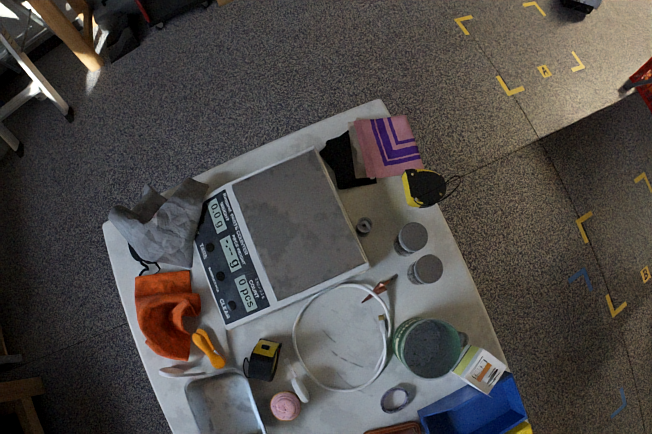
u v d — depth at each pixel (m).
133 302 0.744
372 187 0.782
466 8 1.770
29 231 1.576
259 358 0.636
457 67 1.676
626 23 1.765
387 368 0.697
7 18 1.435
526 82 1.650
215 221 0.719
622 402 1.253
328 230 0.685
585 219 1.477
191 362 0.712
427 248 0.748
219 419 0.680
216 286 0.703
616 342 1.331
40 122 1.730
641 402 1.237
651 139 1.559
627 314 1.357
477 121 1.606
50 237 1.563
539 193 1.516
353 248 0.676
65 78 1.791
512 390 0.621
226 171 0.804
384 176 0.773
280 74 1.697
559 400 1.295
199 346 0.682
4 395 1.088
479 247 1.475
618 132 1.574
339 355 0.707
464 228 1.497
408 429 0.650
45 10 1.234
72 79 1.784
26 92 1.441
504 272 1.446
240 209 0.701
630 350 1.313
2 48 1.190
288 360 0.706
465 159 1.565
